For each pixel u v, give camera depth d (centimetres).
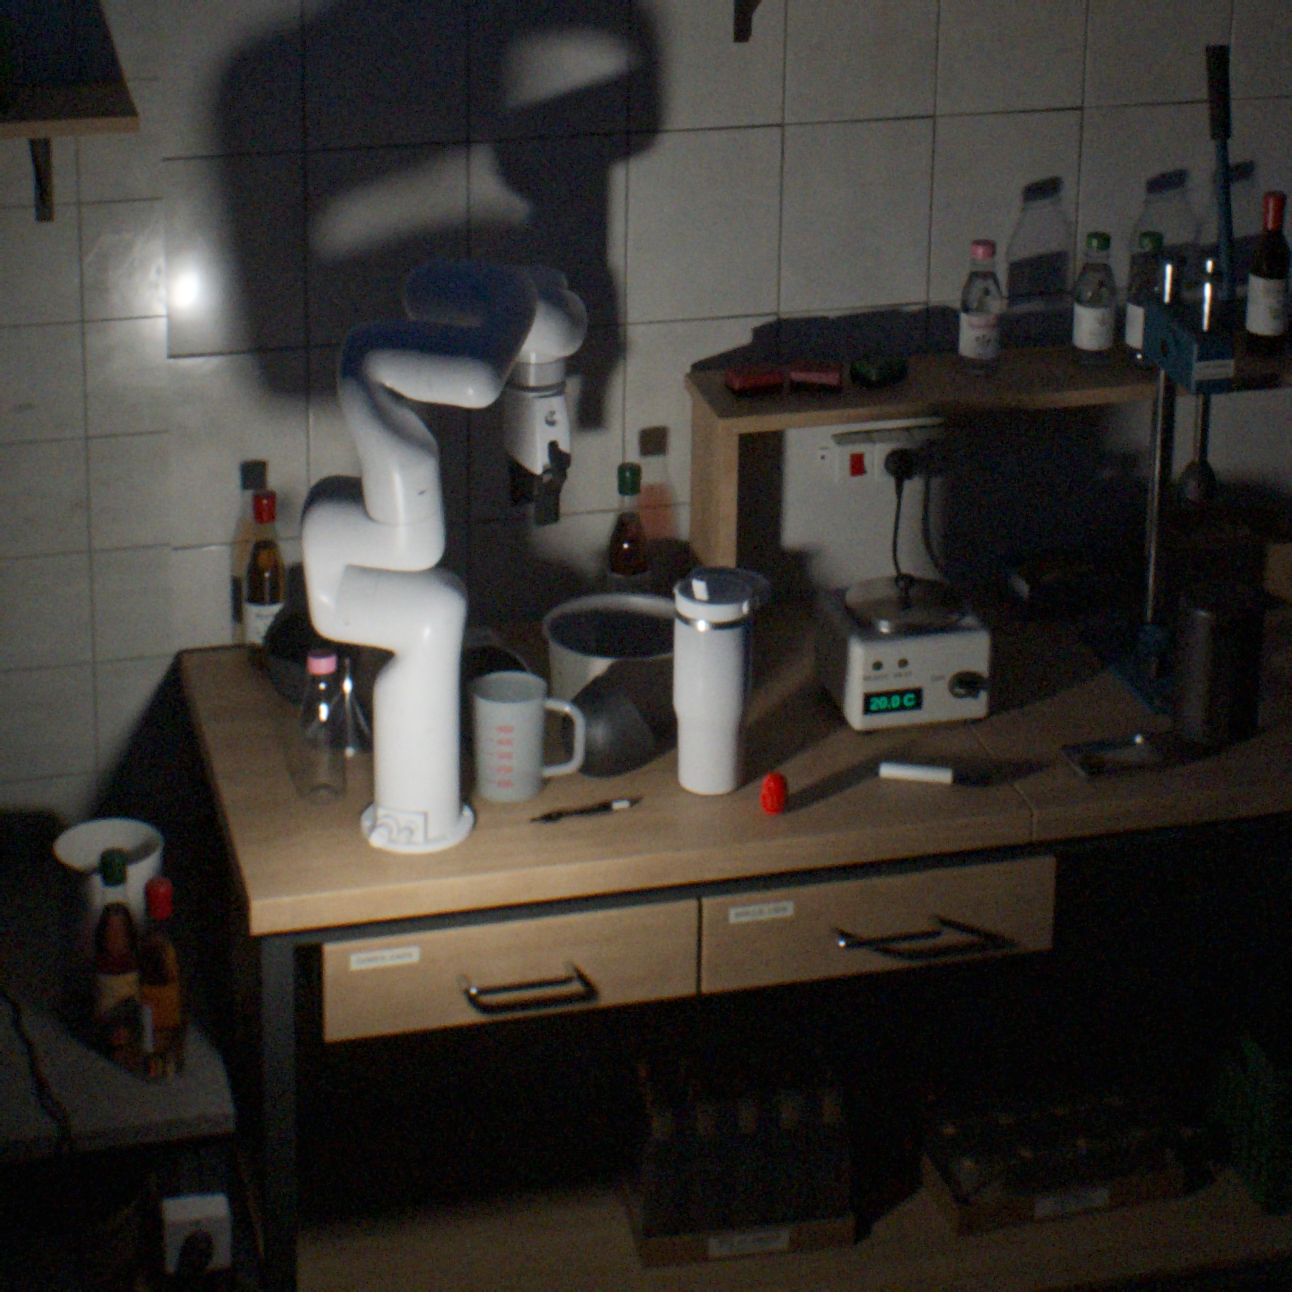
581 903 371.6
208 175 403.8
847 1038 461.4
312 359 413.6
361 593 364.0
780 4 418.4
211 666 413.3
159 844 389.7
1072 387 423.7
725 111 420.1
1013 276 437.5
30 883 412.3
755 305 428.3
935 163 430.1
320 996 369.8
